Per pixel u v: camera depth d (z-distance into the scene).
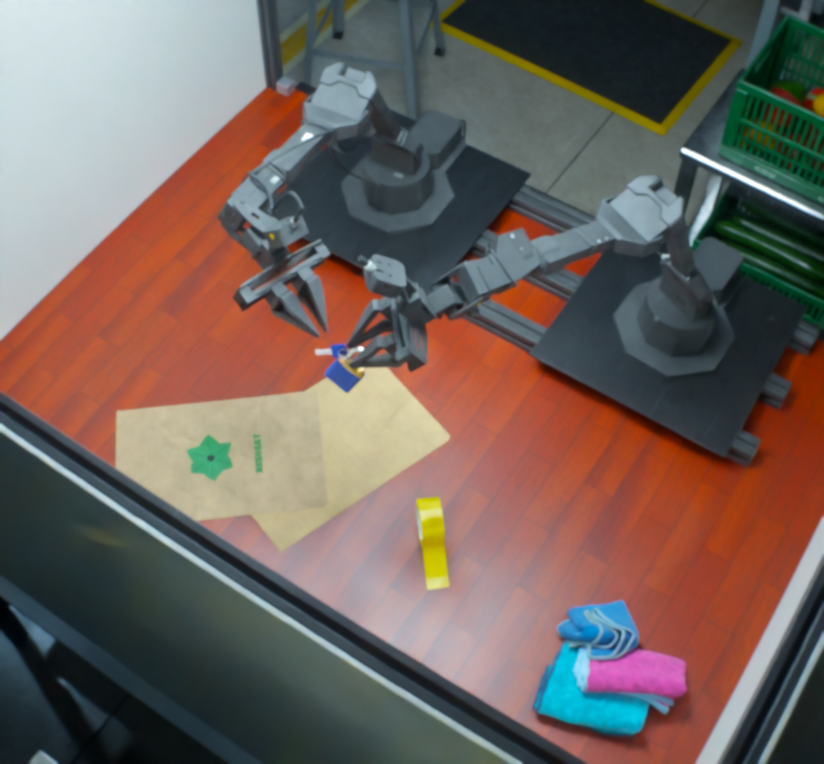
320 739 1.289
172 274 2.153
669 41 3.757
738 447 1.900
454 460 1.931
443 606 1.783
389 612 1.777
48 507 1.237
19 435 1.120
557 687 1.677
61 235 2.082
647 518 1.870
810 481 1.909
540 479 1.911
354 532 1.854
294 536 1.847
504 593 1.795
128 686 2.280
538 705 1.672
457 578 1.810
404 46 3.297
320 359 2.045
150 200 2.260
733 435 1.906
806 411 1.989
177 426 1.963
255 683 1.267
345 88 1.797
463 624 1.766
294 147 1.654
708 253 2.060
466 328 2.085
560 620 1.770
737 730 0.958
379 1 3.872
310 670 1.086
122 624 1.476
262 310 2.106
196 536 1.068
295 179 2.228
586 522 1.866
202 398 1.997
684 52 3.726
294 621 1.015
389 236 2.146
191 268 2.161
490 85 3.629
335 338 2.071
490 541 1.846
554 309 2.111
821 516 1.871
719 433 1.908
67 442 1.116
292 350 2.055
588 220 2.181
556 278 2.100
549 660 1.733
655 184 1.654
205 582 1.072
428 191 2.174
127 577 1.254
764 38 2.969
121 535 1.132
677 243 1.751
